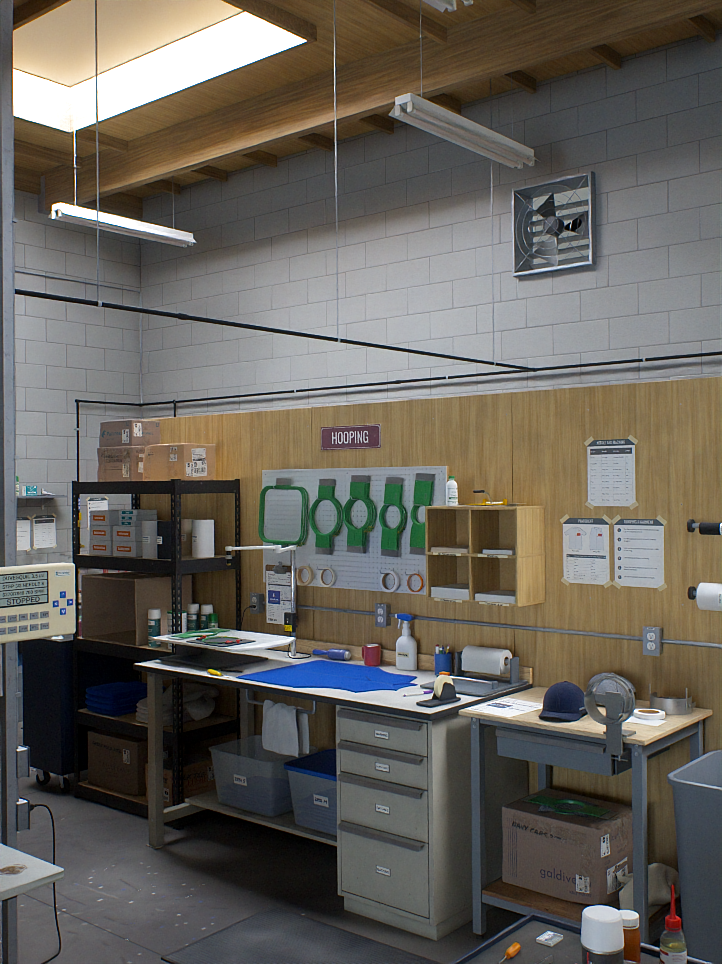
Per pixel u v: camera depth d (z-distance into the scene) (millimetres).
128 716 5821
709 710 4030
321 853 5036
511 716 3954
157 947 4028
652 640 4164
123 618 6193
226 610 5848
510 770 4469
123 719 5748
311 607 5402
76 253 9219
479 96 7262
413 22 5914
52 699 6035
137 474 5838
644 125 6516
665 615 4179
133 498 6331
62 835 5332
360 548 5081
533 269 7250
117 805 5730
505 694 4389
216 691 5767
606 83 6684
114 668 6269
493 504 4536
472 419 4777
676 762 4150
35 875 2786
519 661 4618
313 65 6697
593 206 6712
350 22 6078
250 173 8801
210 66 6664
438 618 4881
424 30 5994
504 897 3993
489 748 4345
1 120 3890
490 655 4517
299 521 5449
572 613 4448
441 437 4890
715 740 4048
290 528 5491
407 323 7725
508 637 4654
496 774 4384
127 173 8134
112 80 7326
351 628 5251
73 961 3916
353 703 4229
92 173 8429
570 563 4453
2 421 3889
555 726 3800
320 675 4752
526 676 4558
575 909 3863
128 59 7182
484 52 5995
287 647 5497
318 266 8302
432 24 6056
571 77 6844
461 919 4192
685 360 6348
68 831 5393
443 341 7515
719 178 6211
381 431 5124
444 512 4757
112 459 5938
